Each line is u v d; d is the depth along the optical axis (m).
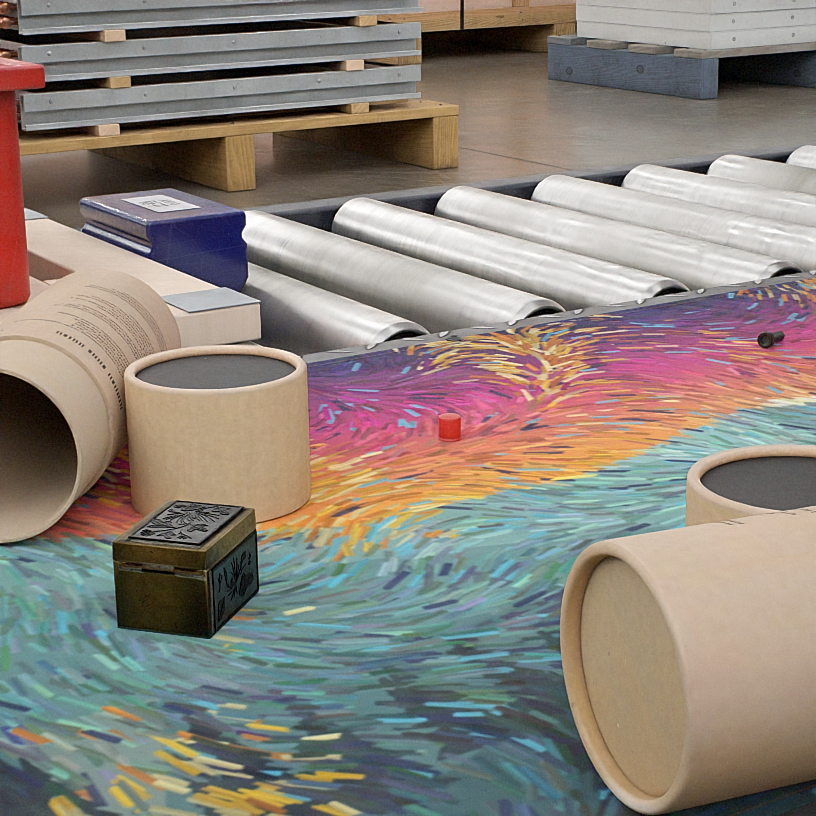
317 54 3.394
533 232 1.552
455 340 1.113
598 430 0.927
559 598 0.709
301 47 3.372
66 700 0.626
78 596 0.718
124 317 0.871
